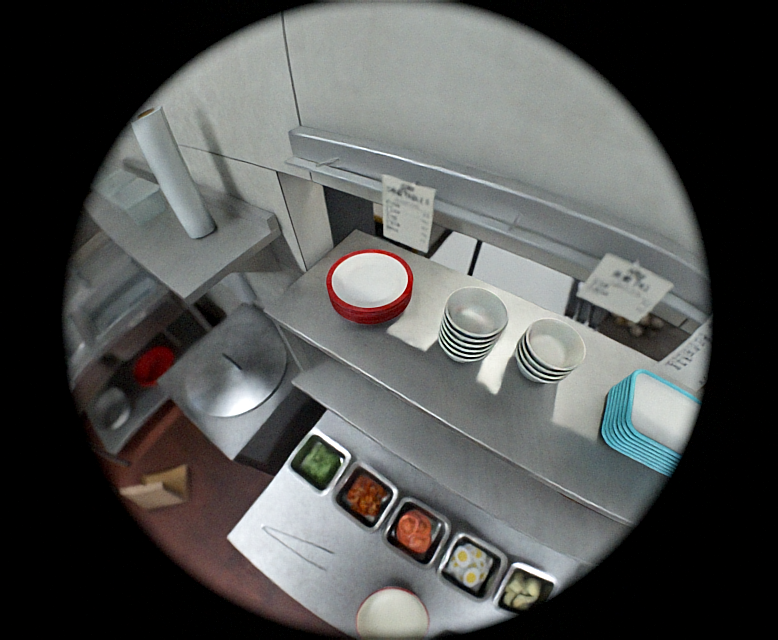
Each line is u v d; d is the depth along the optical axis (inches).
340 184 18.31
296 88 14.65
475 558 29.45
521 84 9.34
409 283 24.96
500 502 28.07
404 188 12.71
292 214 24.54
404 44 10.37
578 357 18.97
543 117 9.76
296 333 25.39
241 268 28.32
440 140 12.74
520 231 12.27
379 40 10.70
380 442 32.12
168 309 60.26
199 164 26.63
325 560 30.28
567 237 11.43
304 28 11.65
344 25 10.78
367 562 30.21
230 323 47.69
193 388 39.39
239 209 26.15
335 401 35.05
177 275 22.64
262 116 17.53
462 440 32.11
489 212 12.74
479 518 32.85
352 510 33.46
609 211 10.68
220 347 43.25
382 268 26.83
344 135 15.12
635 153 8.65
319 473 35.25
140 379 66.83
